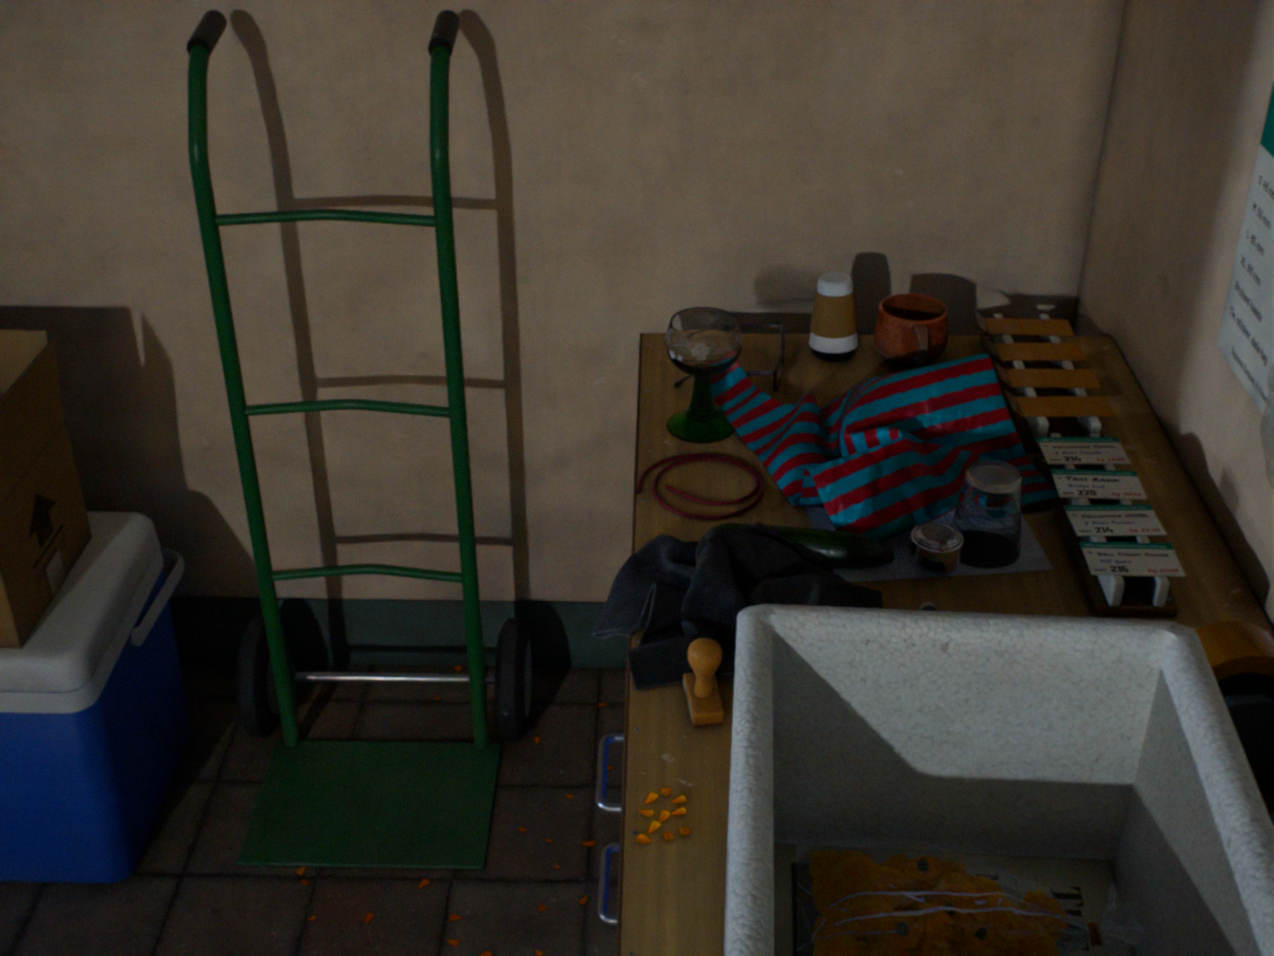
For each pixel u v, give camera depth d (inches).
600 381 92.75
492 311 90.42
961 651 44.25
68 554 85.11
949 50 81.68
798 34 81.41
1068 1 80.17
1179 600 61.27
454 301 79.85
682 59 82.25
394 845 89.73
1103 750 45.82
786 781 47.40
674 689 56.60
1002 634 43.89
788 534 62.87
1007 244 87.48
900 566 63.29
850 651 44.55
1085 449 68.14
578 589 101.00
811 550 62.46
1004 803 47.22
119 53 82.68
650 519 66.41
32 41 82.42
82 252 88.95
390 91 83.51
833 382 77.16
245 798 93.44
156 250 88.79
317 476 96.77
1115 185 81.58
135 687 87.42
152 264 89.26
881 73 82.42
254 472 85.94
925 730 45.91
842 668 44.90
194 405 94.22
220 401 94.04
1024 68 82.10
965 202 86.20
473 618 90.90
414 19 81.41
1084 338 81.38
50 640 80.18
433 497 97.42
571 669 104.12
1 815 84.59
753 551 61.55
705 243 87.85
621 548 99.20
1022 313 89.76
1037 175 85.26
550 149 85.08
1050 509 67.04
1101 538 62.14
